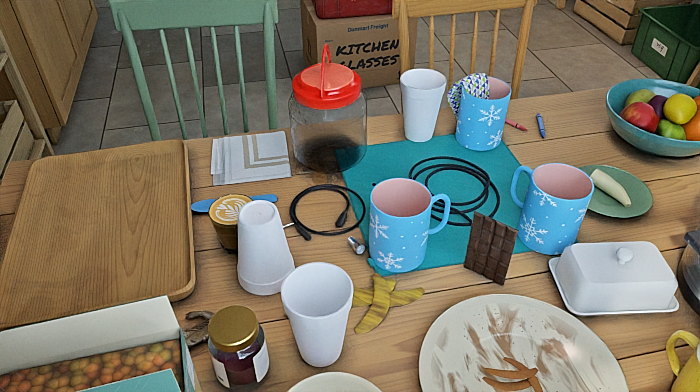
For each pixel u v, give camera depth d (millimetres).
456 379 740
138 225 975
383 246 867
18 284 874
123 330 451
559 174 927
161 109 2686
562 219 870
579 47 3167
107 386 387
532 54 3107
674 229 970
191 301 855
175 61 3063
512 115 1250
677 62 2759
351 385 693
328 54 1028
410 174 1075
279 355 782
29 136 2181
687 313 833
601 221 986
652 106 1120
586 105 1281
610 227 974
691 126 1085
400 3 1493
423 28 3372
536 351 778
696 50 2640
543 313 809
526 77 2909
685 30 3102
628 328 813
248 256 824
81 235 957
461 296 860
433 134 1195
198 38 3283
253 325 692
